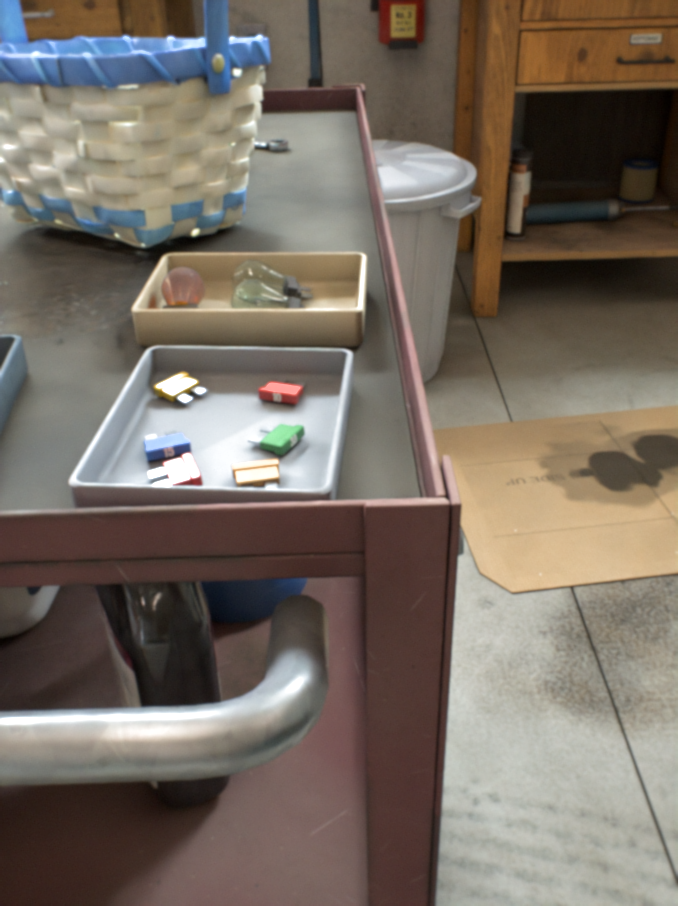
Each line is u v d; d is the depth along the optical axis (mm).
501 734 1273
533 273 2734
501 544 1627
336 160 777
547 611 1482
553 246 2415
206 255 526
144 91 510
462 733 1276
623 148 2817
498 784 1203
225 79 544
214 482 360
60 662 697
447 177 1882
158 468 369
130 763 259
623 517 1686
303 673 287
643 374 2171
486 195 2287
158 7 2022
